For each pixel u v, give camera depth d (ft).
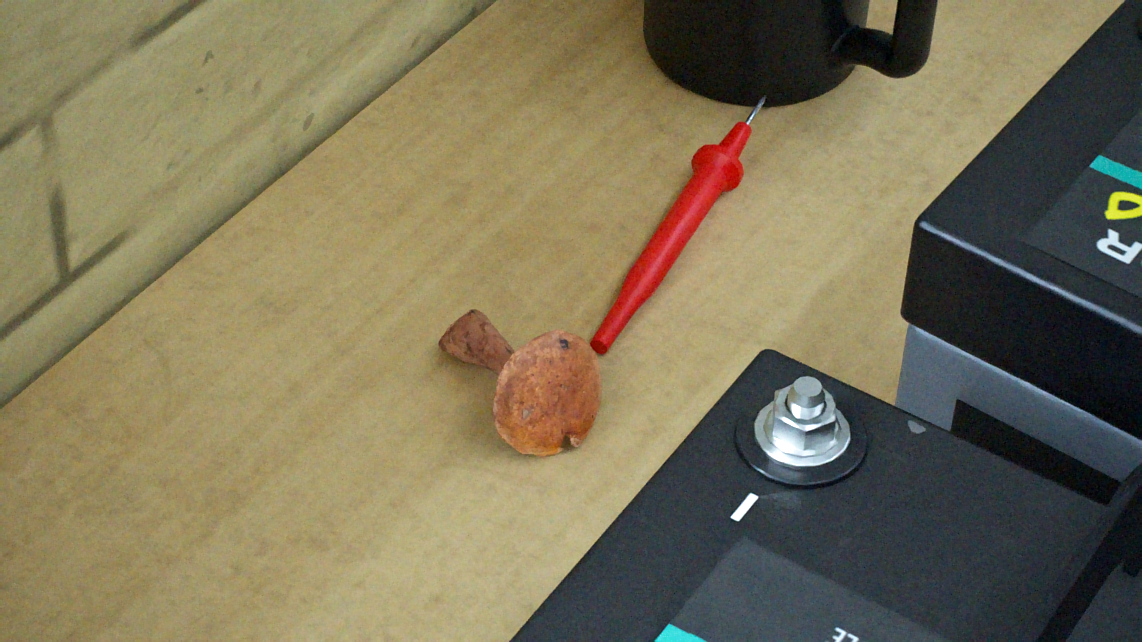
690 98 2.933
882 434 1.816
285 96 2.781
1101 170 2.029
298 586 2.399
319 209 2.779
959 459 1.800
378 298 2.682
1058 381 1.984
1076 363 1.961
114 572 2.404
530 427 2.484
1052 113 2.080
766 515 1.758
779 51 2.862
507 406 2.476
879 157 2.868
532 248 2.744
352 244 2.740
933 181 2.842
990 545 1.744
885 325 2.675
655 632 1.682
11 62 2.355
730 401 1.835
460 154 2.851
